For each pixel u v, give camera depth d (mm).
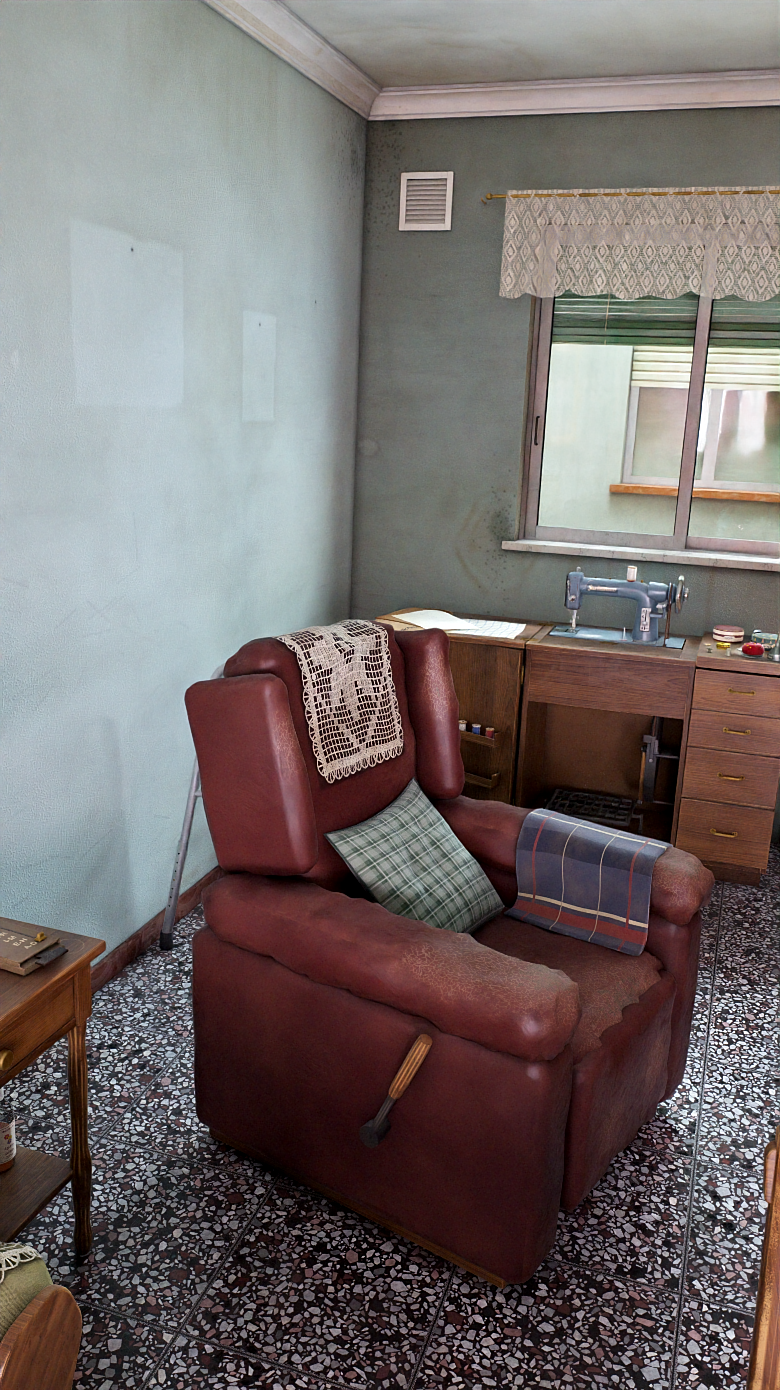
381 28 3321
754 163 3711
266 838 2180
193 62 2895
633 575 3893
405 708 2581
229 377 3294
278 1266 2056
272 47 3280
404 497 4355
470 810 2650
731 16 3099
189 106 2902
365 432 4346
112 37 2550
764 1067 2746
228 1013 2228
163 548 3045
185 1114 2477
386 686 2522
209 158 3031
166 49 2767
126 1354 1855
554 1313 1975
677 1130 2492
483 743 3908
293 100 3481
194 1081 2346
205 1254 2077
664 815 4204
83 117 2483
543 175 3928
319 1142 2147
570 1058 1915
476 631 3977
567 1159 2042
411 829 2431
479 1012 1867
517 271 3990
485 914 2445
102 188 2582
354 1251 2099
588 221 3872
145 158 2736
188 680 3275
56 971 1828
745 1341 1932
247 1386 1805
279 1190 2252
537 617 4294
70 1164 2013
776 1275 979
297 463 3848
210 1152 2356
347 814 2379
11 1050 1763
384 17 3224
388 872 2311
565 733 4296
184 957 3163
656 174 3813
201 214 3026
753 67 3546
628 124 3805
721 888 3770
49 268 2432
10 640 2457
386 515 4395
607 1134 2119
